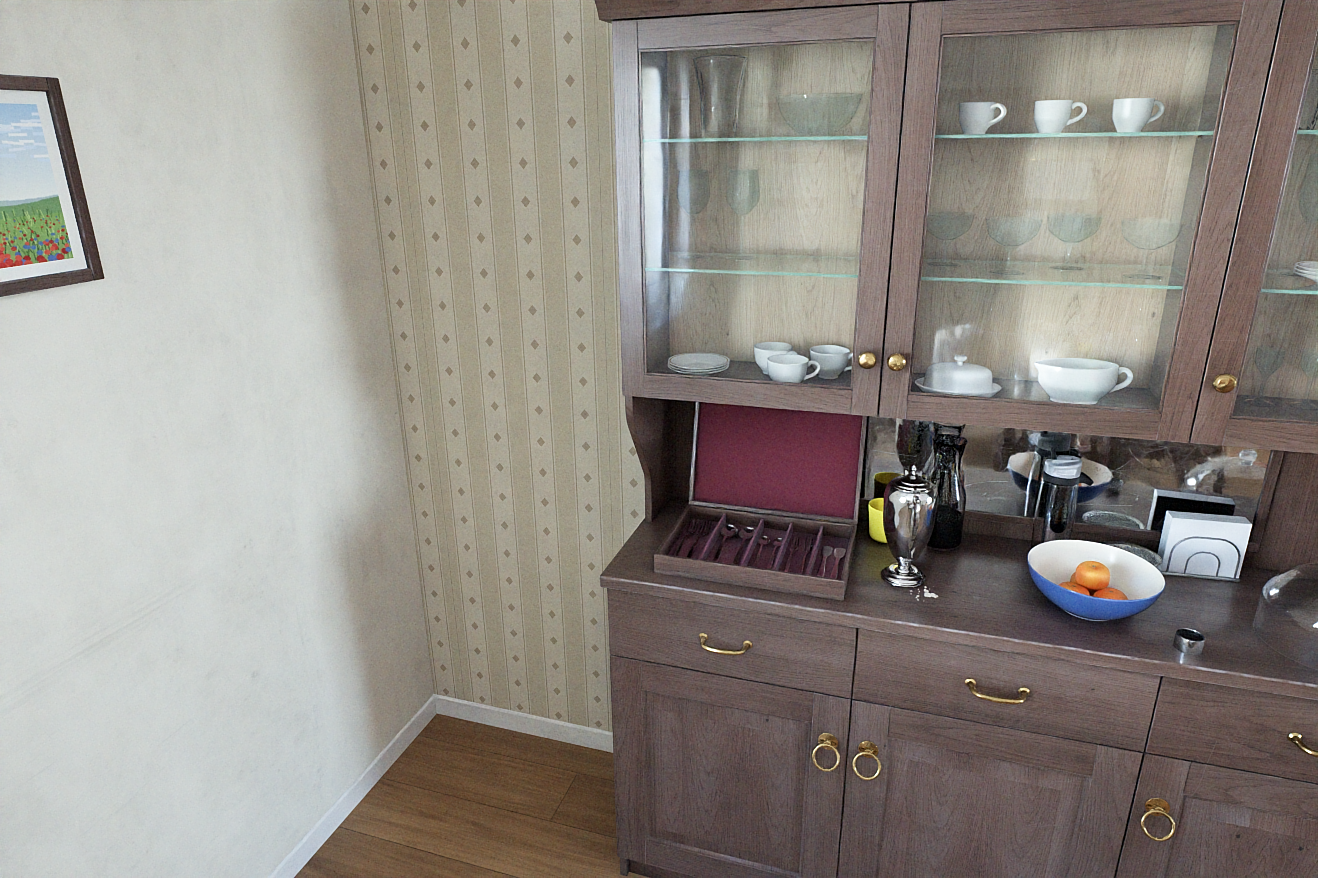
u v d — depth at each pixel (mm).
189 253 1640
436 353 2254
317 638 2115
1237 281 1348
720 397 1701
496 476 2324
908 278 1509
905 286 1515
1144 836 1583
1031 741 1593
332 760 2218
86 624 1503
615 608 1802
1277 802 1480
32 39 1319
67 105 1383
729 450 1974
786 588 1689
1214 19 1247
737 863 1932
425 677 2626
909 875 1788
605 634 2384
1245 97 1266
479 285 2144
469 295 2163
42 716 1439
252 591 1886
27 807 1428
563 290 2073
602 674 2436
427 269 2177
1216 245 1341
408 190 2119
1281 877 1524
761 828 1875
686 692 1816
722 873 1956
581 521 2283
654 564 1770
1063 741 1572
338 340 2086
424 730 2621
